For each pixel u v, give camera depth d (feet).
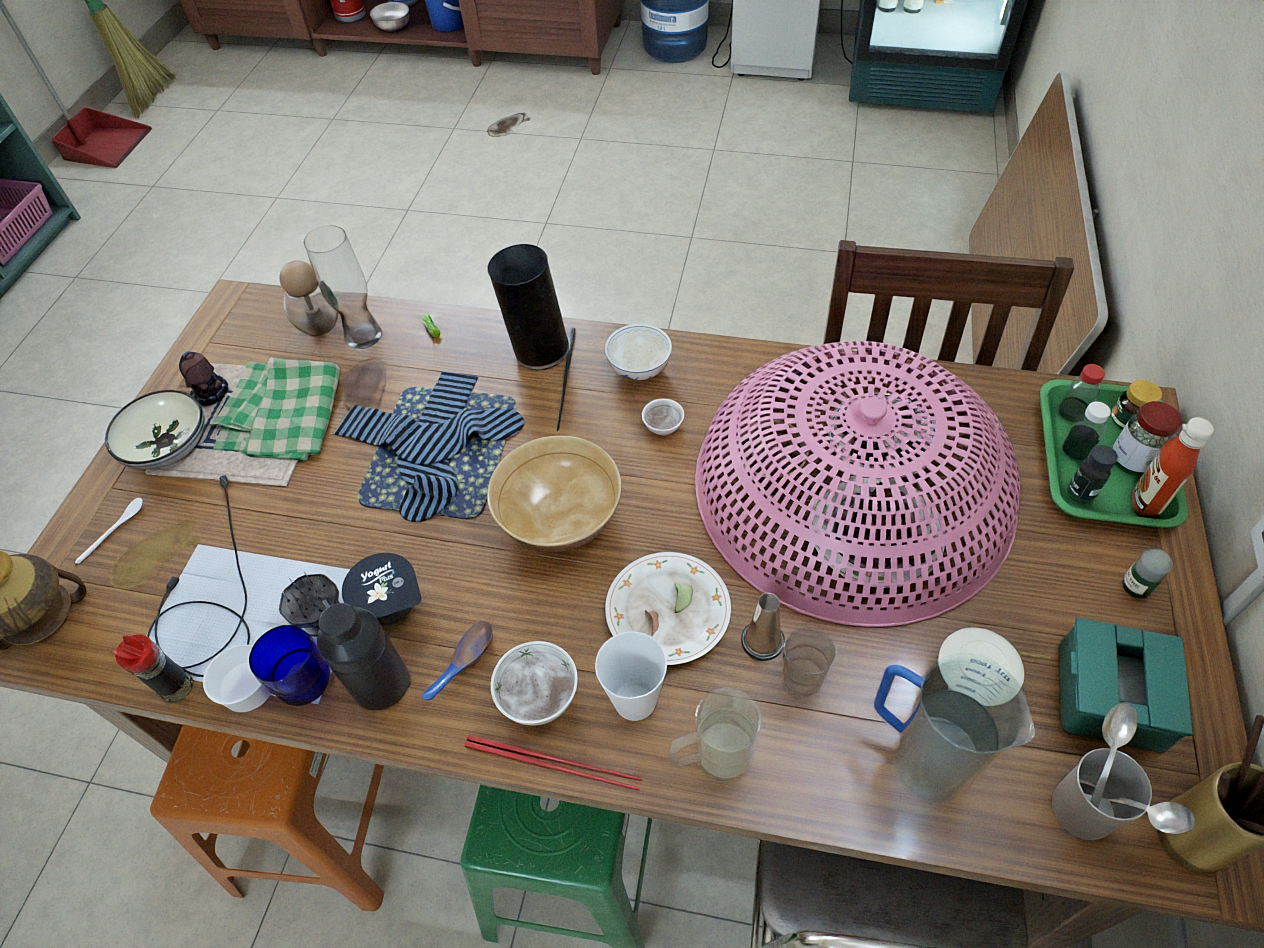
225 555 4.531
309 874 5.900
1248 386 4.303
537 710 3.933
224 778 4.828
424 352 5.349
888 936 4.252
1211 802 3.188
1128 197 6.301
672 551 4.449
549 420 4.992
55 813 6.196
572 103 11.363
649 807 3.706
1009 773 3.732
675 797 3.727
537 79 11.744
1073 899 4.383
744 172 10.350
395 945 5.625
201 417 4.866
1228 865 3.399
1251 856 3.496
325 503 4.705
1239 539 4.198
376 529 4.595
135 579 4.465
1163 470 4.185
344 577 4.427
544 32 11.291
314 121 11.350
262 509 4.697
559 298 9.177
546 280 4.801
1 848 6.063
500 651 4.157
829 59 11.779
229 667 4.110
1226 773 2.958
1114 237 6.485
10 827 6.147
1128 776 3.472
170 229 10.125
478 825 4.634
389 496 4.706
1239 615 4.105
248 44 12.627
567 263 9.501
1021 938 4.221
